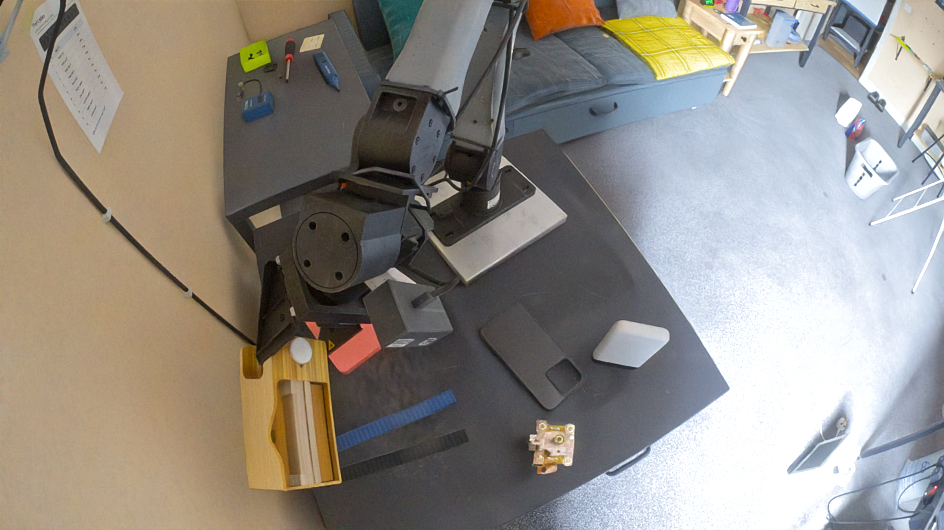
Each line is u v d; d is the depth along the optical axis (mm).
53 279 216
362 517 449
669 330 573
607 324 581
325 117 800
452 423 513
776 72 2549
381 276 344
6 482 90
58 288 221
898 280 1563
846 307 1498
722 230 1721
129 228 371
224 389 490
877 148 1827
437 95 300
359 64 1417
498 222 651
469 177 545
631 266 630
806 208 1806
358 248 264
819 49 3001
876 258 1641
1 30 112
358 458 488
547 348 553
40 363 174
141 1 452
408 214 352
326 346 436
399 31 1538
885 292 1528
